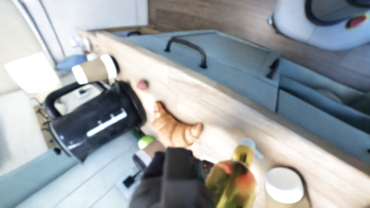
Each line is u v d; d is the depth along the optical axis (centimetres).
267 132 15.3
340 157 11.4
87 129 26.4
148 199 6.0
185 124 24.9
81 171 44.0
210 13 87.8
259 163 18.6
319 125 19.5
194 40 52.5
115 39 28.2
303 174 14.5
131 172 46.9
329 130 18.9
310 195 15.1
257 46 68.7
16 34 60.6
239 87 24.5
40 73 57.8
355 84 55.9
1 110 58.7
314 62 63.9
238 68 32.7
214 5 83.1
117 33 111.8
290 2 43.3
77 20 81.2
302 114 21.1
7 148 45.7
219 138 21.7
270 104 21.7
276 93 25.6
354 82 55.8
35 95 71.6
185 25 105.6
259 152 17.5
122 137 58.6
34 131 54.0
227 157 23.0
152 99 30.0
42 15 64.2
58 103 64.0
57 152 25.2
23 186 31.5
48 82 62.5
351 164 10.8
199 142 26.4
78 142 25.2
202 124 22.8
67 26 78.2
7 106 61.3
